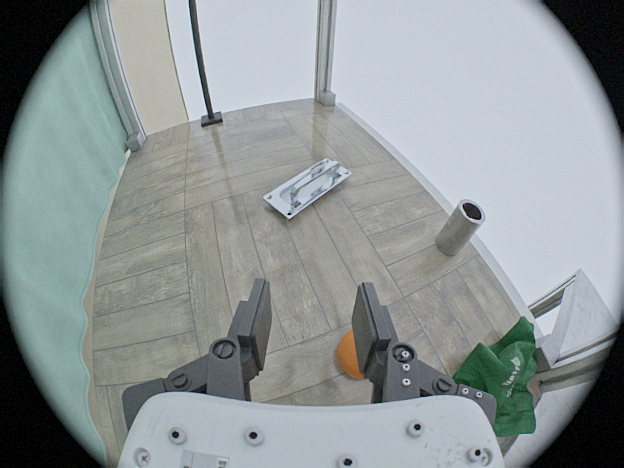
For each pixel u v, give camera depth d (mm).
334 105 623
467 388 64
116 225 321
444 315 254
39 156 157
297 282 281
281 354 225
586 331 210
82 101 251
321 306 262
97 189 313
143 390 56
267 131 508
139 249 295
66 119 213
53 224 183
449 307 261
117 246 294
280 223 337
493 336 230
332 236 326
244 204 359
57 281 180
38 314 123
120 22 558
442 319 251
